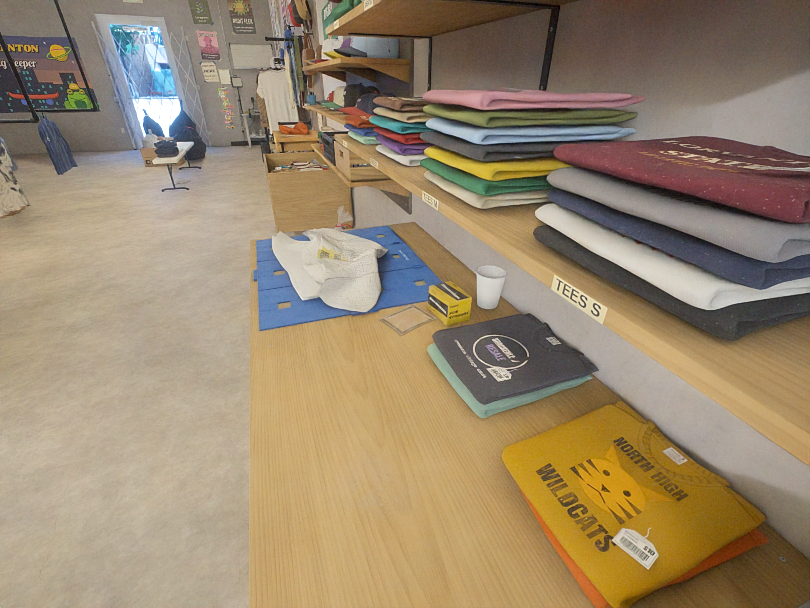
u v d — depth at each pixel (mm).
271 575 507
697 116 574
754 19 492
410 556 529
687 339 303
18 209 3625
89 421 1698
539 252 457
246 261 3218
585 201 403
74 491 1409
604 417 690
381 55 1507
